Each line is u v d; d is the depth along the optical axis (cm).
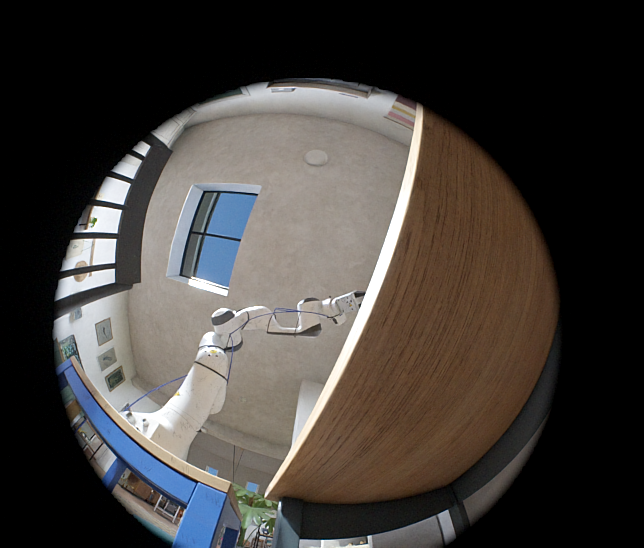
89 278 98.1
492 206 6.6
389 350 12.2
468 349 11.9
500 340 11.3
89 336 120.7
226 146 125.0
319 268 188.5
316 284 194.8
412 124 63.2
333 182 150.9
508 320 10.4
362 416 14.6
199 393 37.1
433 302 10.8
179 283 198.6
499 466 14.3
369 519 21.0
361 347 12.2
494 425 17.1
